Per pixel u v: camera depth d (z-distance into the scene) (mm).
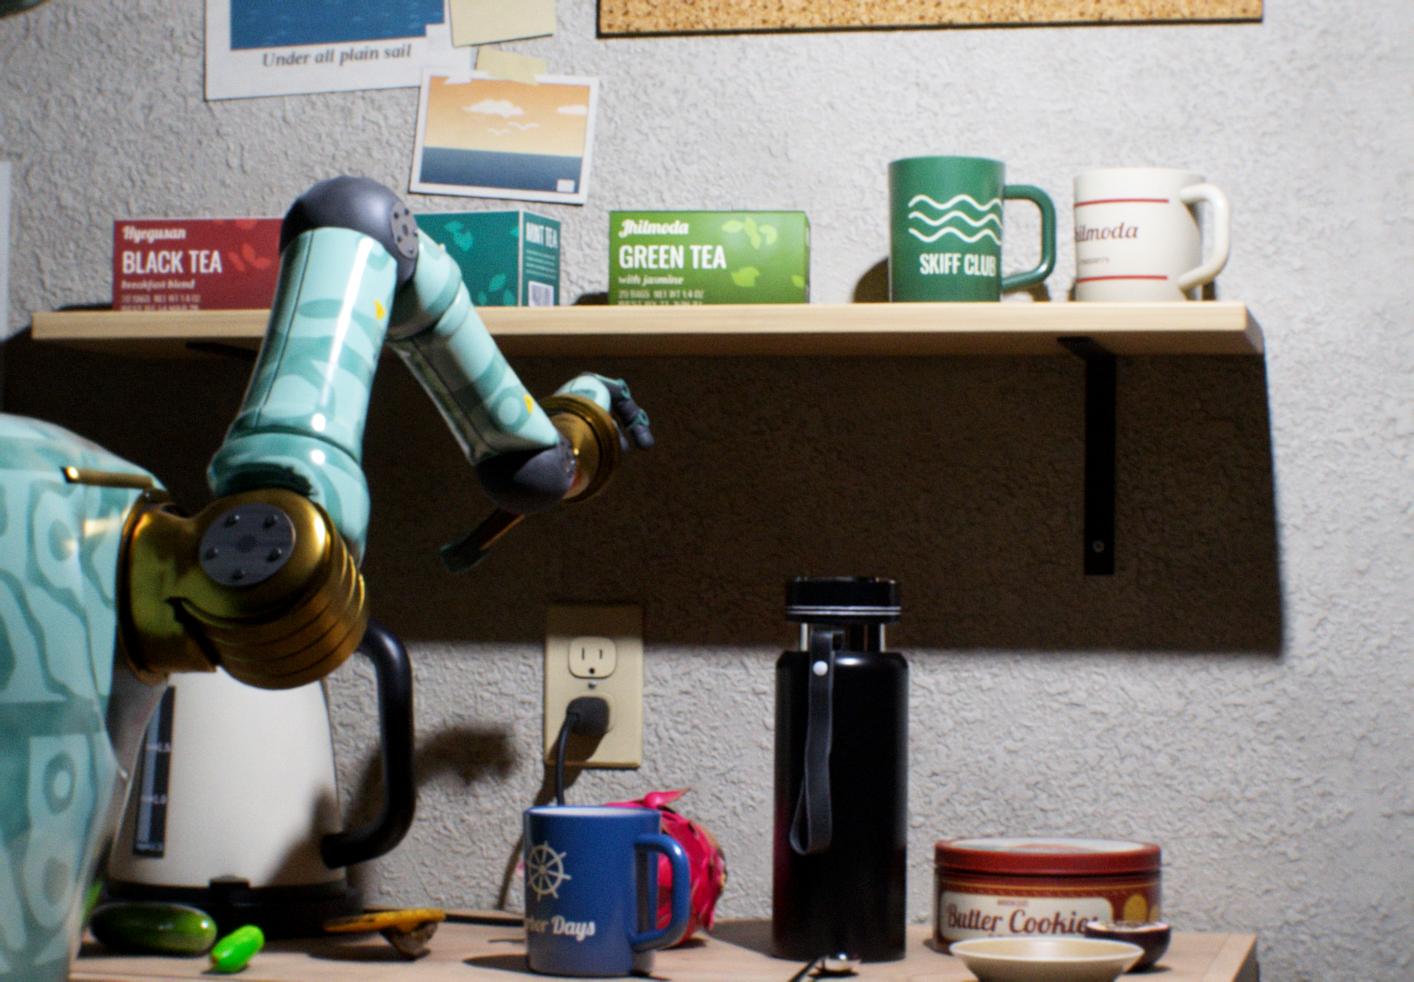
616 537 2271
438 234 2161
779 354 2224
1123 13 2195
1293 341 2171
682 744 2256
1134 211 2057
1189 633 2180
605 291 2279
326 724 2130
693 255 2137
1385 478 2155
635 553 2268
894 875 1979
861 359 2237
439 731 2295
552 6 2290
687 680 2256
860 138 2242
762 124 2258
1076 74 2210
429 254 1734
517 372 2291
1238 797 2169
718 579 2254
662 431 2266
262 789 2077
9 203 2382
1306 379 2169
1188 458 2184
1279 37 2180
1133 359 2195
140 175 2361
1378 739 2149
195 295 2204
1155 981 1883
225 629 1530
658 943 1867
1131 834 2184
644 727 2262
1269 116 2180
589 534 2276
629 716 2259
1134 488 2192
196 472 2343
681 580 2260
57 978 1473
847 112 2245
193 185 2351
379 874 2301
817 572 2239
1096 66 2207
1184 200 2060
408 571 2304
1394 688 2148
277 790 2082
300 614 1531
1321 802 2156
